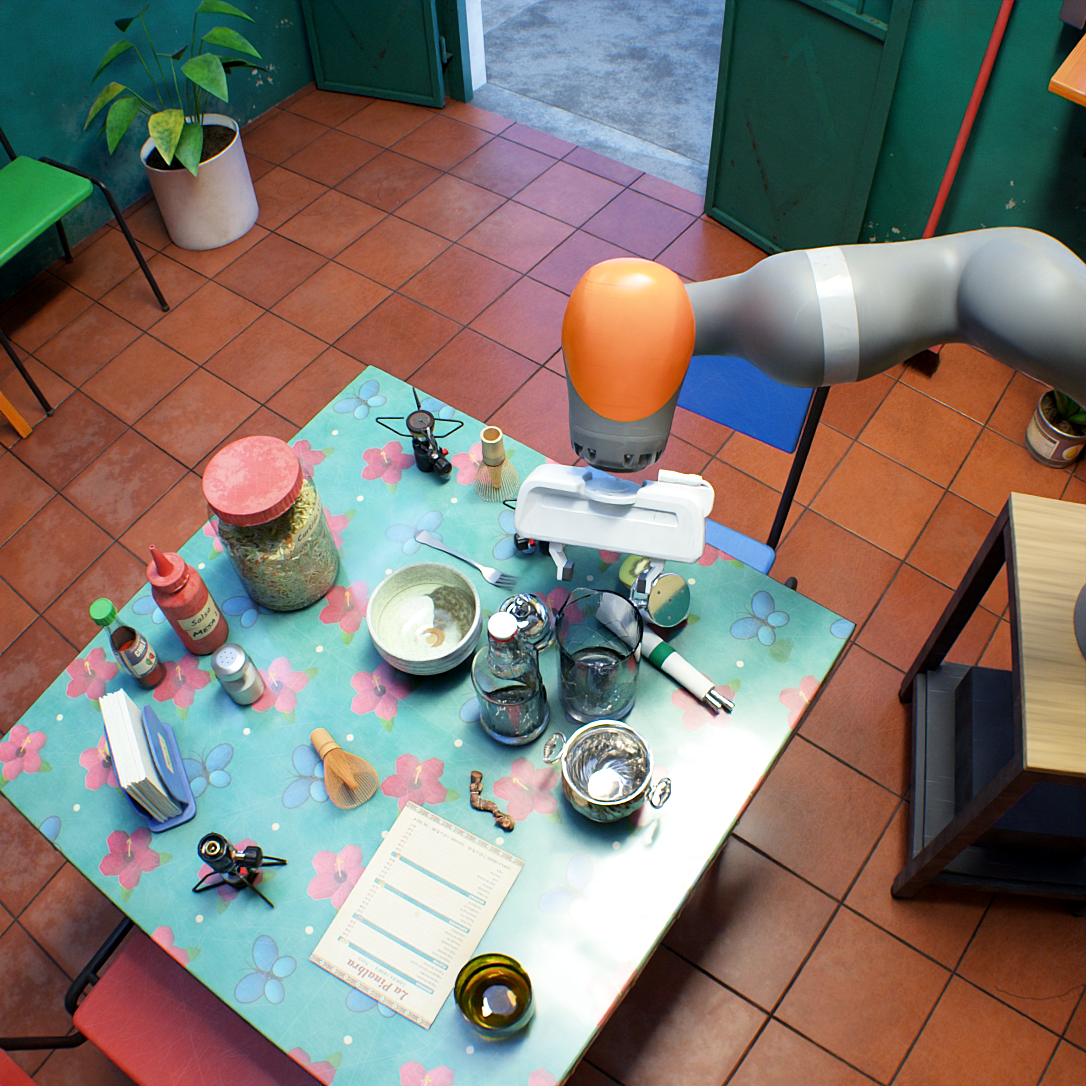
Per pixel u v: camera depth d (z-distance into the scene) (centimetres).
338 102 318.3
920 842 171.0
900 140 233.0
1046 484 230.6
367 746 115.6
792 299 89.8
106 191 231.0
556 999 100.5
